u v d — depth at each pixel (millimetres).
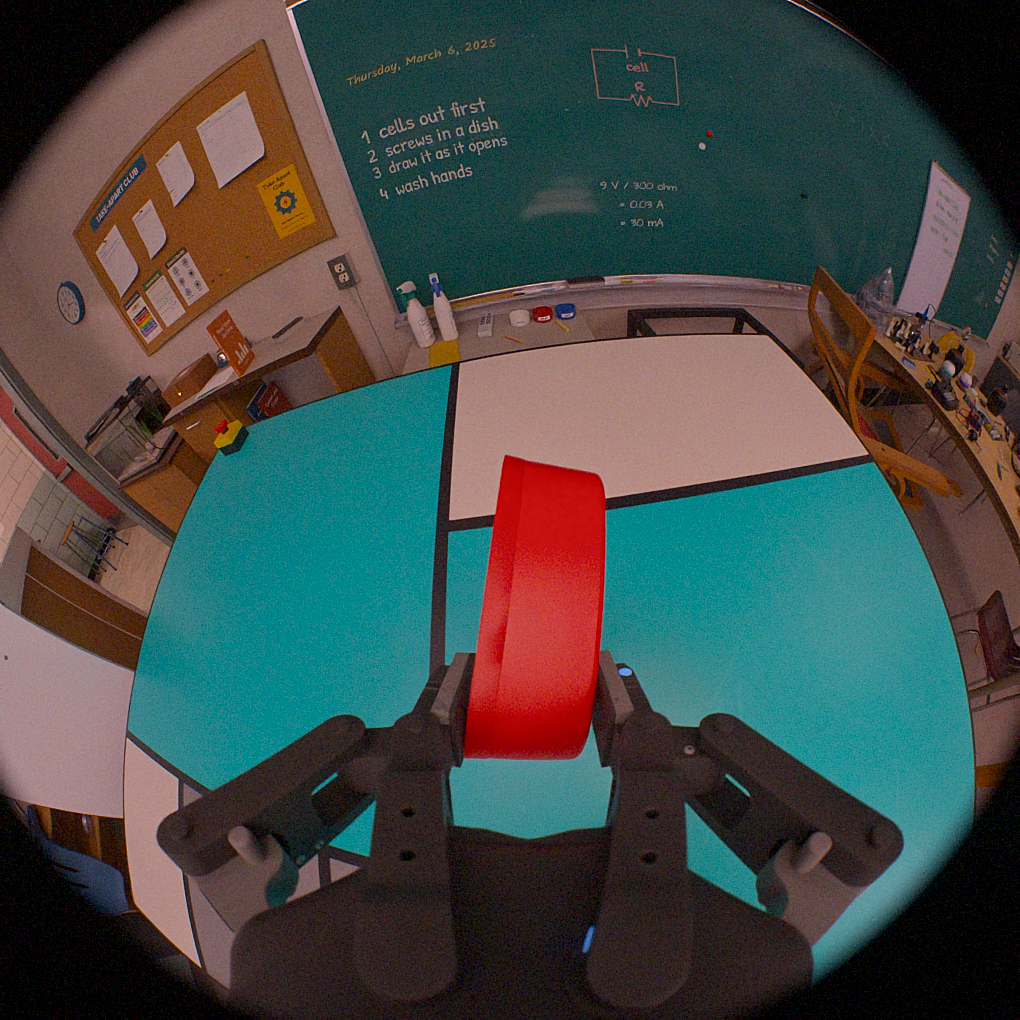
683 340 619
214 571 489
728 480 407
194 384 937
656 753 53
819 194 538
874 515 306
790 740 204
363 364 1208
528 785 253
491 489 476
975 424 345
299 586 438
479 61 404
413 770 54
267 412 1137
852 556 290
